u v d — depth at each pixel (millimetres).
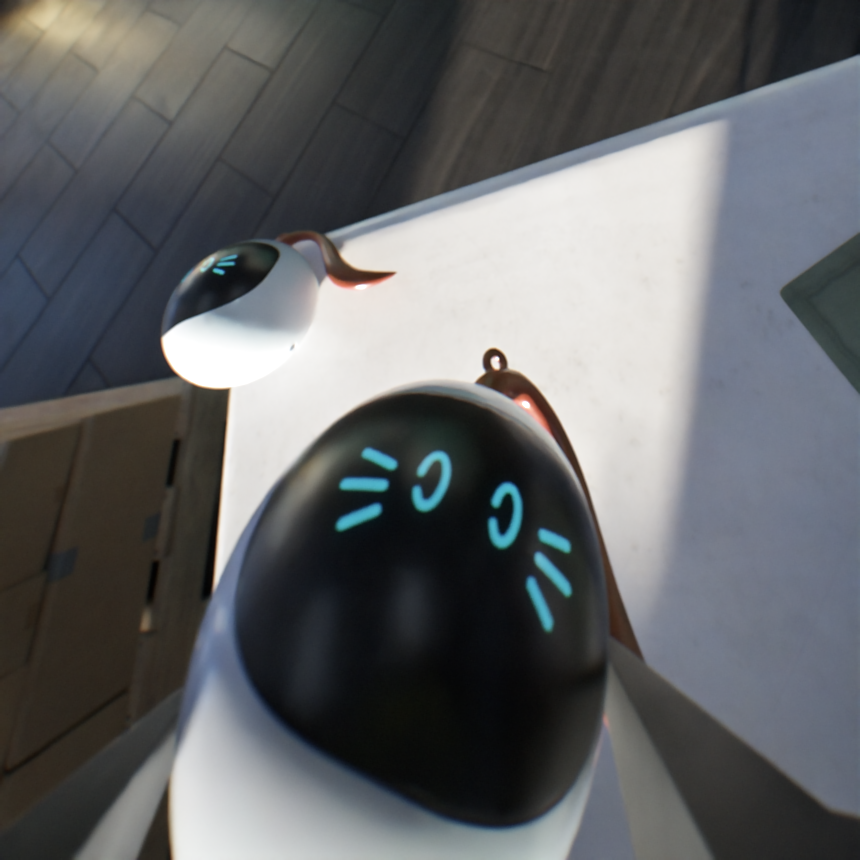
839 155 216
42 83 1942
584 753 65
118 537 844
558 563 73
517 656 63
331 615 62
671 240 225
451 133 1185
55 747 710
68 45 1998
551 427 125
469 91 1218
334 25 1493
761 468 182
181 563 901
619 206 239
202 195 1383
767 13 1039
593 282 229
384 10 1446
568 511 81
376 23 1434
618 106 1066
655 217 231
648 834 64
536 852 57
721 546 176
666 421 197
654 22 1122
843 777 147
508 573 68
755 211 218
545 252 242
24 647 720
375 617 61
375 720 56
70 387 1258
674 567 178
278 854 52
